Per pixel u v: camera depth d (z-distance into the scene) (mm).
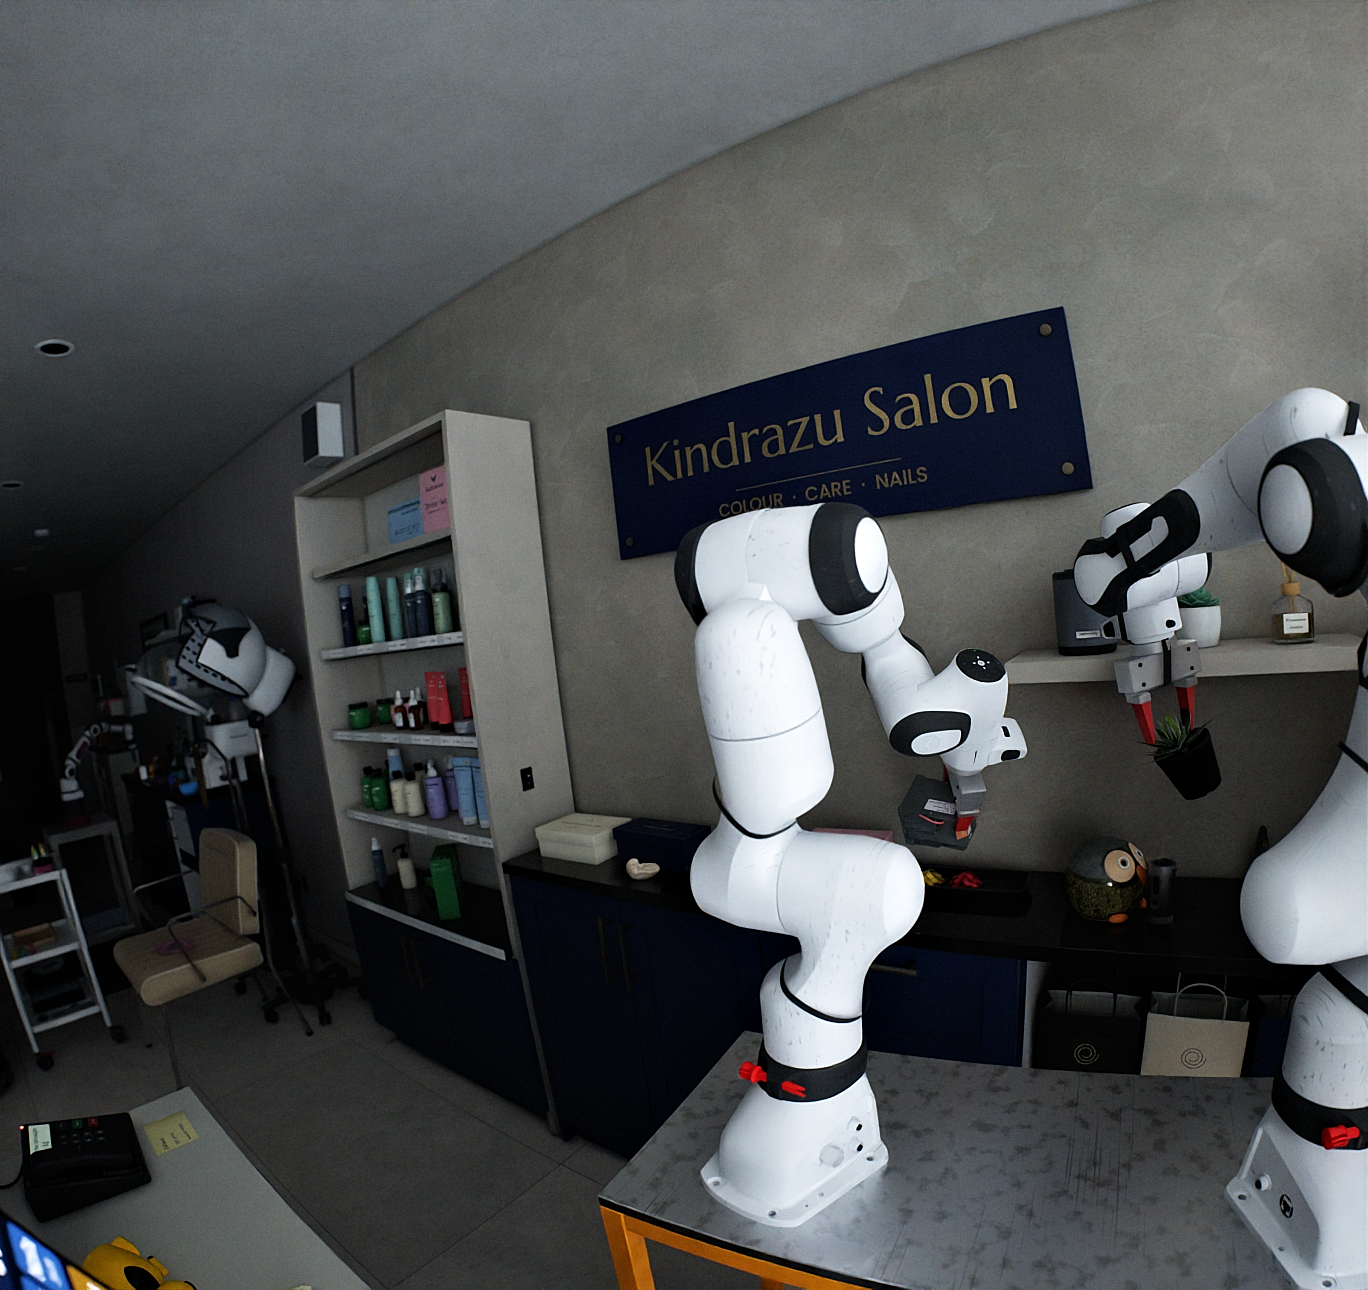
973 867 1400
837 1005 694
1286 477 426
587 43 1093
